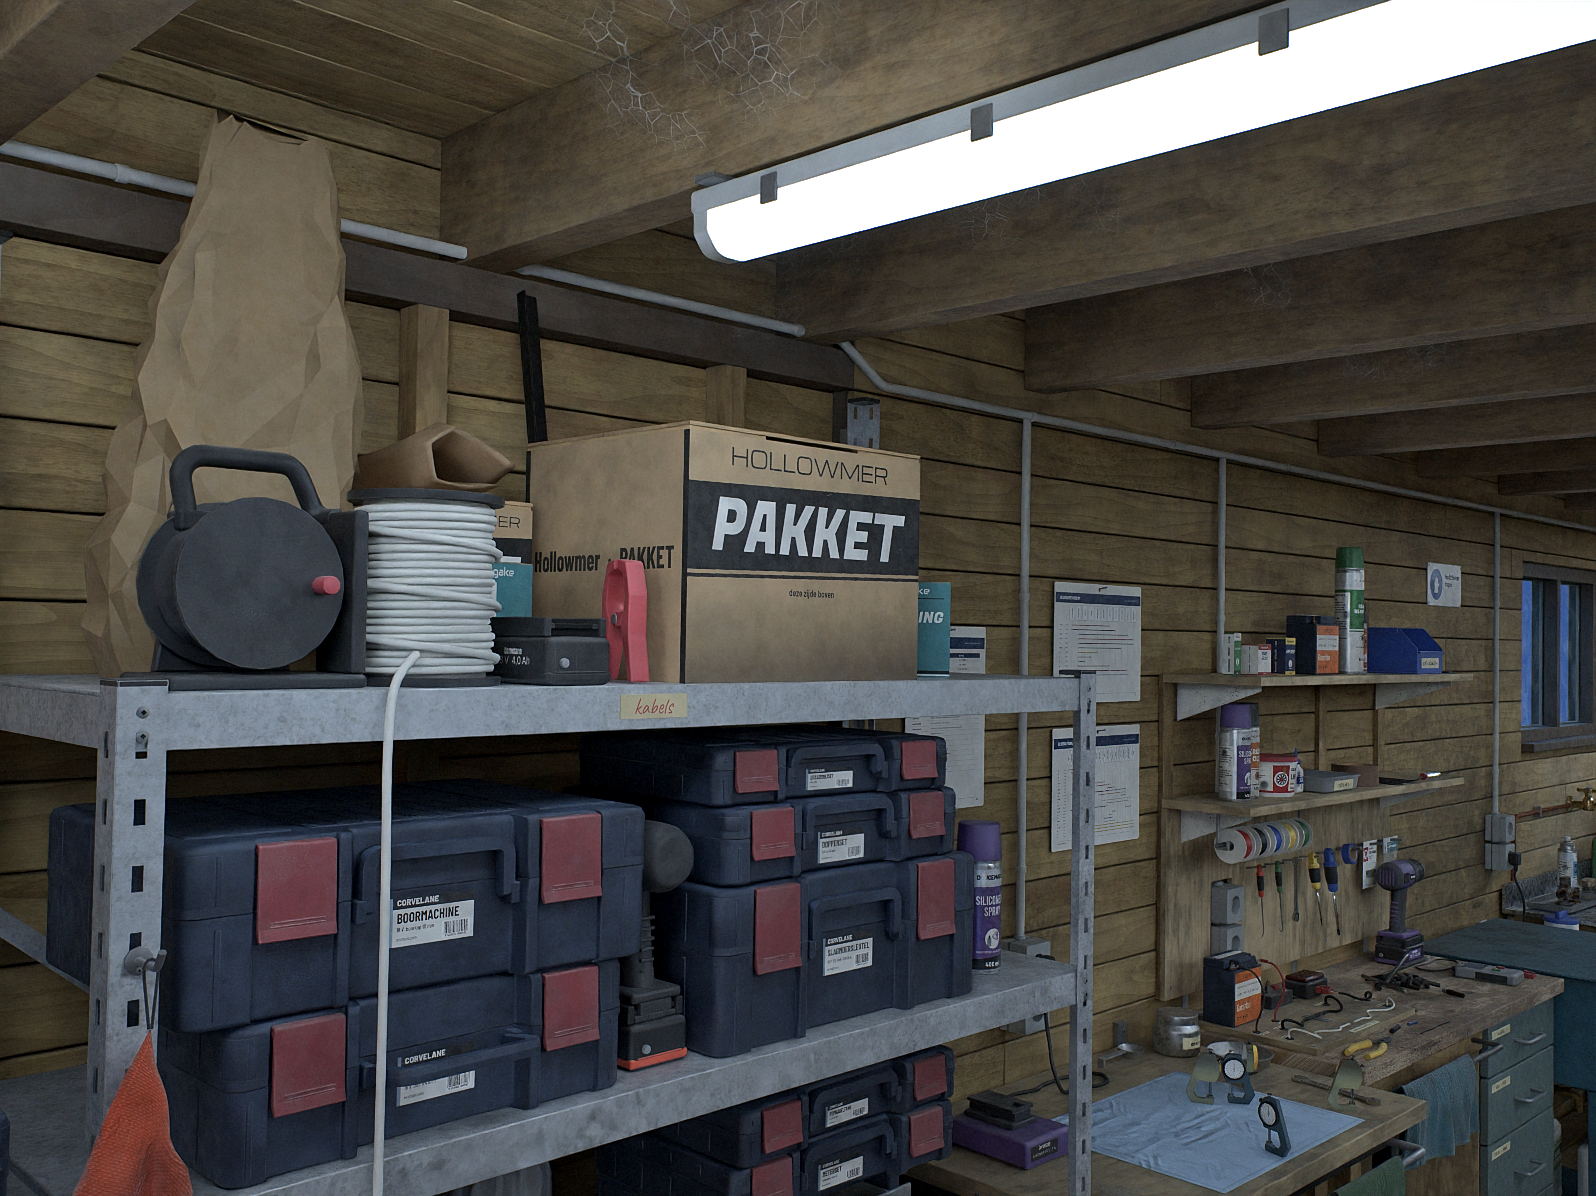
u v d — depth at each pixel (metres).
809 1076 1.578
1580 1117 4.604
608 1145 1.739
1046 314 2.612
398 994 1.269
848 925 1.677
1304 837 3.083
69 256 1.523
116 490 1.321
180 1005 1.118
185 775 1.607
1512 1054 3.224
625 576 1.454
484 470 1.638
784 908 1.573
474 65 1.598
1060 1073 2.650
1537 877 4.492
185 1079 1.194
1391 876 3.494
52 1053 1.510
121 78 1.562
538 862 1.339
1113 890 2.849
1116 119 1.113
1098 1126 2.363
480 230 1.762
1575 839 4.823
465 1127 1.295
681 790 1.569
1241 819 2.888
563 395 1.970
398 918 1.263
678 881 1.481
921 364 2.439
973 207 1.975
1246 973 2.893
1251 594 3.255
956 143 1.222
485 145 1.759
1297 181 1.638
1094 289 1.876
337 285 1.455
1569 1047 3.419
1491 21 0.919
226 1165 1.143
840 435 2.291
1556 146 1.444
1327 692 3.523
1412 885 3.875
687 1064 1.493
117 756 1.061
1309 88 1.012
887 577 1.698
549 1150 1.335
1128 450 2.895
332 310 1.447
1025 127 1.171
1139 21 1.098
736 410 2.136
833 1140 1.688
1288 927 3.319
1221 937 3.059
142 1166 1.039
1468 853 4.157
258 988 1.162
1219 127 1.078
